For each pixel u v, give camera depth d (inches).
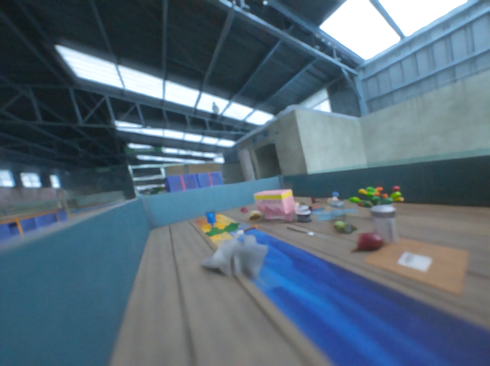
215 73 153.10
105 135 310.87
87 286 10.09
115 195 228.49
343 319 11.10
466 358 8.16
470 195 28.99
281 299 13.60
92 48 126.07
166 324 12.66
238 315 12.60
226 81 164.50
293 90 180.18
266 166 186.88
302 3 84.12
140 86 171.91
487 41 88.76
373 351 9.00
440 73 104.84
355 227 26.72
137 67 145.13
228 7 71.23
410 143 121.43
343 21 97.66
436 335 9.37
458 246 17.78
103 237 14.22
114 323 12.03
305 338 10.20
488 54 89.42
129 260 19.41
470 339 8.95
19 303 5.91
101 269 12.35
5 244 6.42
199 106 213.80
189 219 51.05
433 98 106.80
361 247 19.31
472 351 8.41
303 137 100.86
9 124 202.81
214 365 9.37
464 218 24.80
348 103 155.32
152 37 116.32
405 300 11.93
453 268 14.39
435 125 108.86
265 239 26.85
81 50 127.89
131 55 132.90
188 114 225.74
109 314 11.70
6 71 134.67
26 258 6.61
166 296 15.96
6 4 95.50
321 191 56.13
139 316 13.84
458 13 92.86
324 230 27.38
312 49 103.52
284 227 31.64
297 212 33.39
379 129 135.50
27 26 108.19
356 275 15.29
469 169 28.41
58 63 140.09
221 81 164.44
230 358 9.63
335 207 29.92
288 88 176.58
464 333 9.28
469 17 91.88
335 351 9.25
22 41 116.18
